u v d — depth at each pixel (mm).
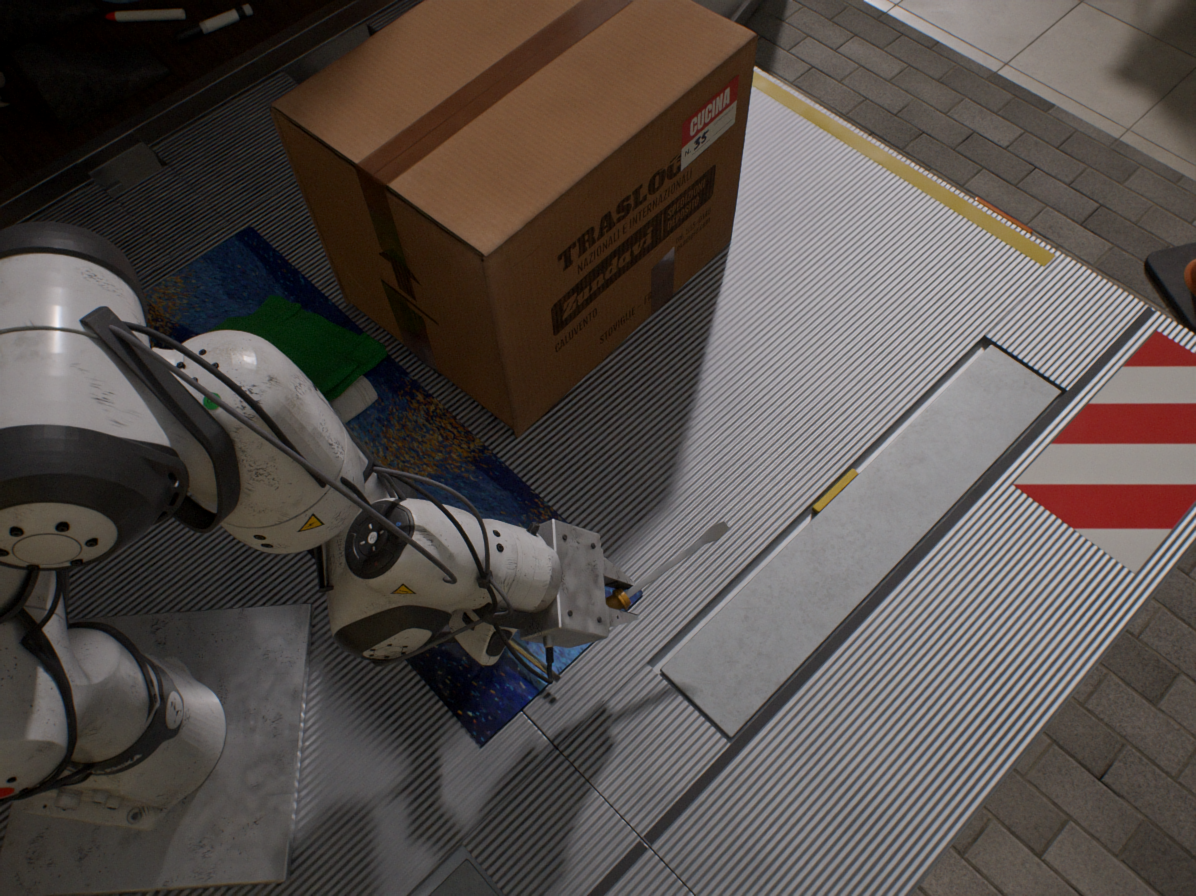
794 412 1286
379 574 802
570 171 1033
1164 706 1930
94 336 554
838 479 1247
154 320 1395
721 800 1046
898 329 1348
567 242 1082
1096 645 1117
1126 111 2762
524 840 1032
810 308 1371
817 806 1039
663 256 1290
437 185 1029
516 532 903
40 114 1625
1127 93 2798
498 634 884
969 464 1240
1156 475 1222
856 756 1064
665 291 1360
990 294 1373
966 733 1072
